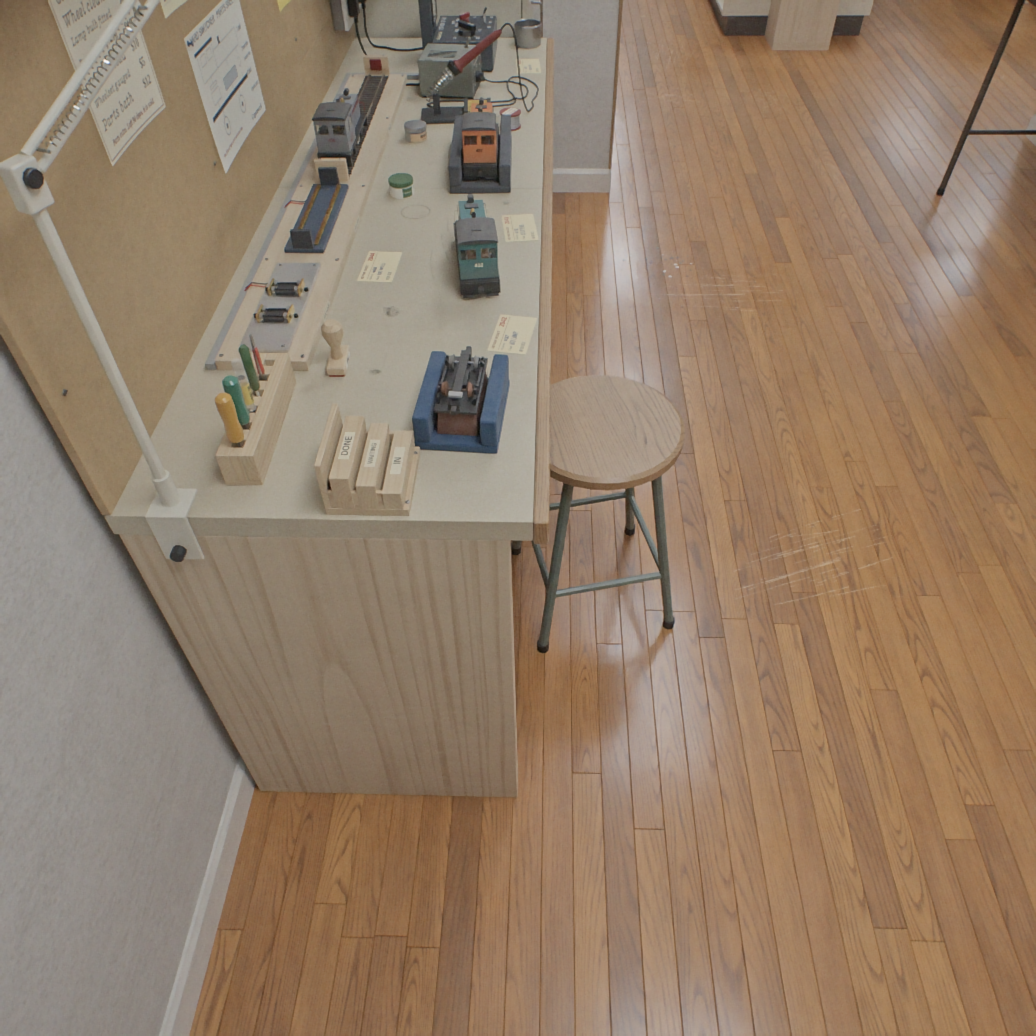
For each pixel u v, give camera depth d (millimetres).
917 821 1541
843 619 1859
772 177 3379
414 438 1119
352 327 1302
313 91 1869
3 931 875
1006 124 3717
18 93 835
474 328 1296
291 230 1396
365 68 1989
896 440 2269
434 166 1698
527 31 2150
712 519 2074
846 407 2368
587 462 1492
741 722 1685
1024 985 1352
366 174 1635
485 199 1595
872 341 2588
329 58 2000
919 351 2549
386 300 1354
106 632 1073
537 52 2160
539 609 1887
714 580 1940
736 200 3245
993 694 1723
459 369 1097
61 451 967
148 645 1187
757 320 2674
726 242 3021
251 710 1368
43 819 943
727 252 2972
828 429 2304
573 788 1592
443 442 1092
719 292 2791
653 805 1567
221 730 1462
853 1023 1318
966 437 2274
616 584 1728
